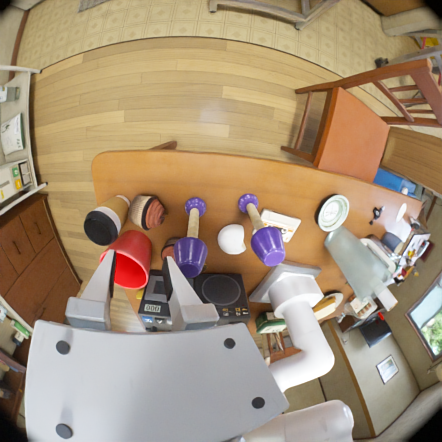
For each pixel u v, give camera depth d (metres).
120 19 0.473
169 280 0.108
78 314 0.052
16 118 0.491
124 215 0.286
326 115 0.547
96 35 0.496
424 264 1.362
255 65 0.718
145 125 0.849
